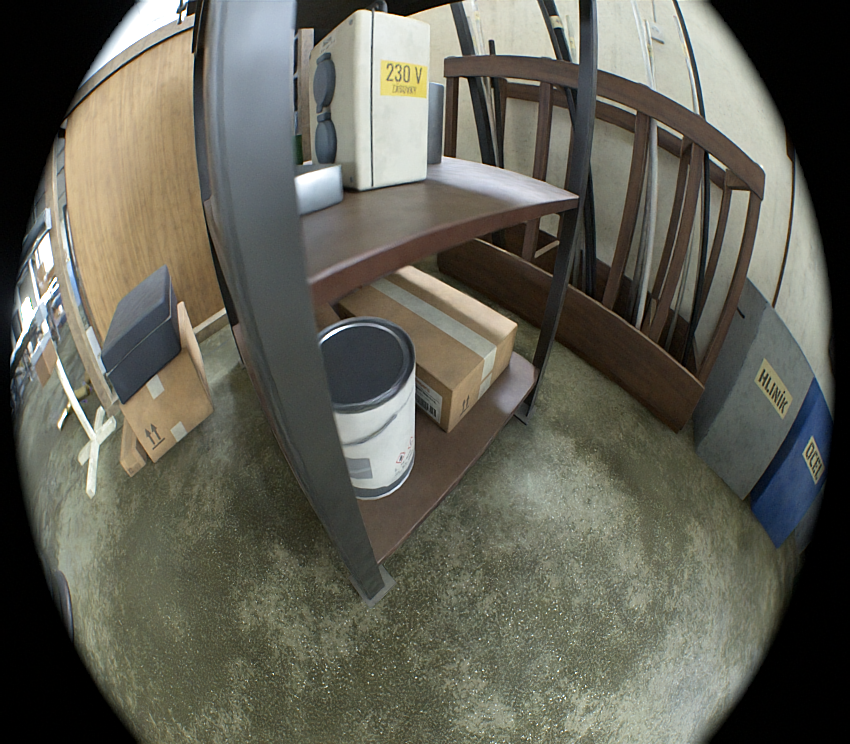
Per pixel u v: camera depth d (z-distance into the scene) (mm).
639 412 754
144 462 524
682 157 537
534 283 958
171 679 183
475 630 406
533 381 665
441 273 1308
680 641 254
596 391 820
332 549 505
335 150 287
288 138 92
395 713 295
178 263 781
